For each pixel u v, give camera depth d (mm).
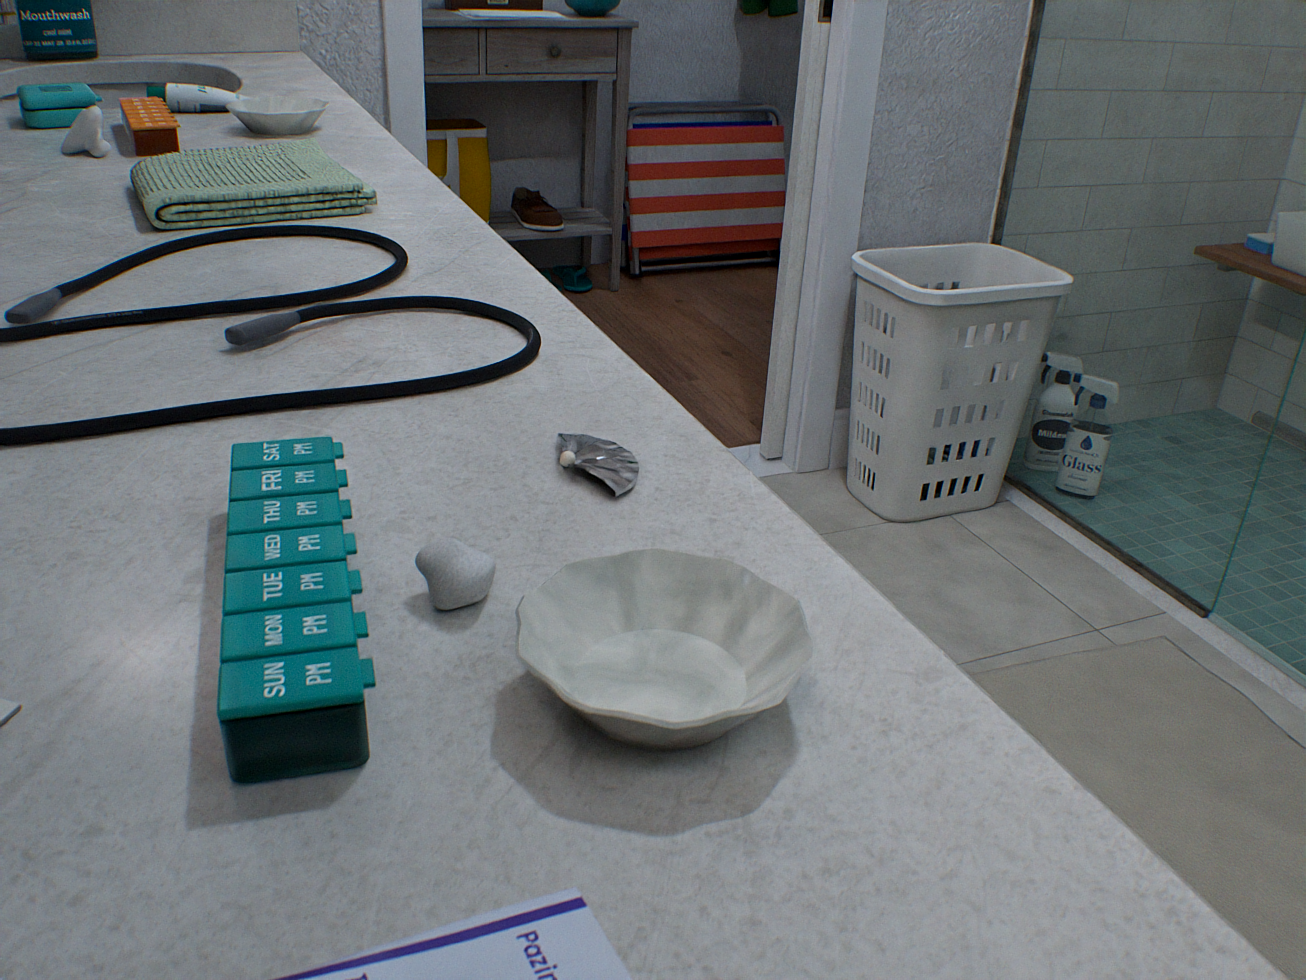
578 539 427
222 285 675
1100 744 1665
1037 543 2214
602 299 3425
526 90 3418
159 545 408
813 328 2281
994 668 1817
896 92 2117
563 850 287
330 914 265
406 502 446
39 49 1480
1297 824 1527
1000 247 2280
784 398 2410
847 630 382
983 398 2162
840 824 300
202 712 327
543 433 509
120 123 1121
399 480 462
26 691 331
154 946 254
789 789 311
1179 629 1963
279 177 847
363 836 288
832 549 430
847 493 2365
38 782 298
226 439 489
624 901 273
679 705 334
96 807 291
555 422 520
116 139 1049
